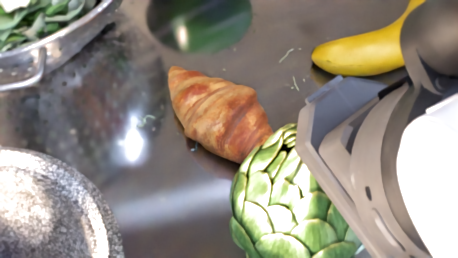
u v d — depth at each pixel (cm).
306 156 48.0
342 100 47.4
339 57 79.1
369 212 39.6
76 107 79.9
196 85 76.8
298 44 83.5
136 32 84.7
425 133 28.2
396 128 36.1
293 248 59.1
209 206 74.1
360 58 78.7
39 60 68.8
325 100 47.3
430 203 29.6
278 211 59.0
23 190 62.7
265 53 83.0
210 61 82.6
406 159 29.8
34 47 69.0
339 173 46.0
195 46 83.6
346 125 43.6
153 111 79.5
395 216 36.9
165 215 73.7
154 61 82.7
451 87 34.9
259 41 83.8
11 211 64.6
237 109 74.4
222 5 86.4
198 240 72.4
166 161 76.6
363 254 71.4
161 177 75.8
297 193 58.3
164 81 81.4
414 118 35.0
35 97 80.6
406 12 81.6
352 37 79.7
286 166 58.4
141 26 85.1
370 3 86.3
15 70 72.0
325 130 47.0
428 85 35.1
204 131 74.6
